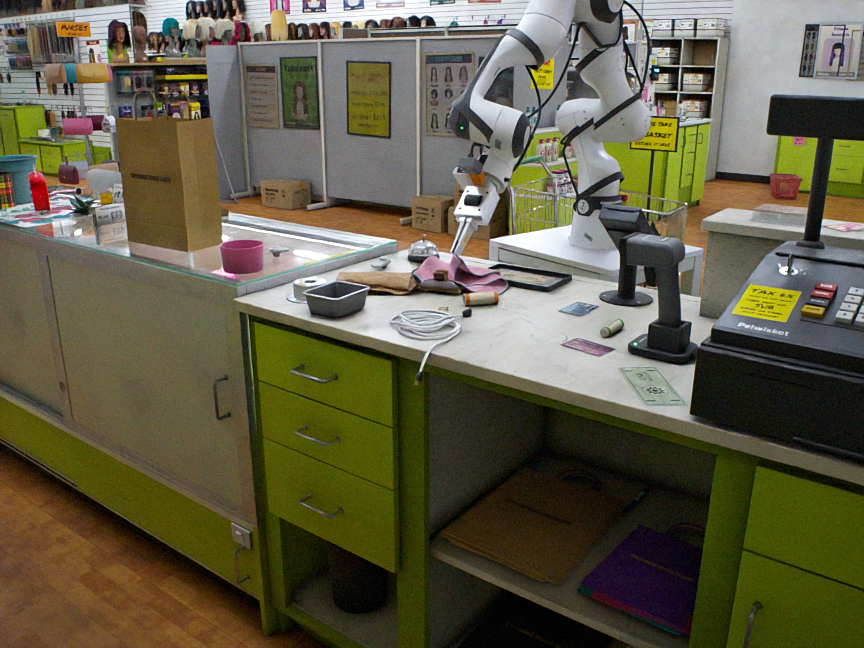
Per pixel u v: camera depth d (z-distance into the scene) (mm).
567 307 1629
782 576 1101
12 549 2349
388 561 1625
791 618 1108
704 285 1555
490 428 1760
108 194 2573
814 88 9171
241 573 2006
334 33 13157
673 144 4000
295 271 1834
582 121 2021
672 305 1329
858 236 1369
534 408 1917
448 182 7019
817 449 1026
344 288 1655
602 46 1888
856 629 1053
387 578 1959
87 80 5452
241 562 1992
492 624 1869
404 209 7930
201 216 2013
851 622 1055
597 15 1795
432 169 7091
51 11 10527
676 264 1315
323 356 1586
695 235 6754
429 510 1620
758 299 1137
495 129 1736
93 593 2156
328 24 13277
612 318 1564
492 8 11515
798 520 1067
